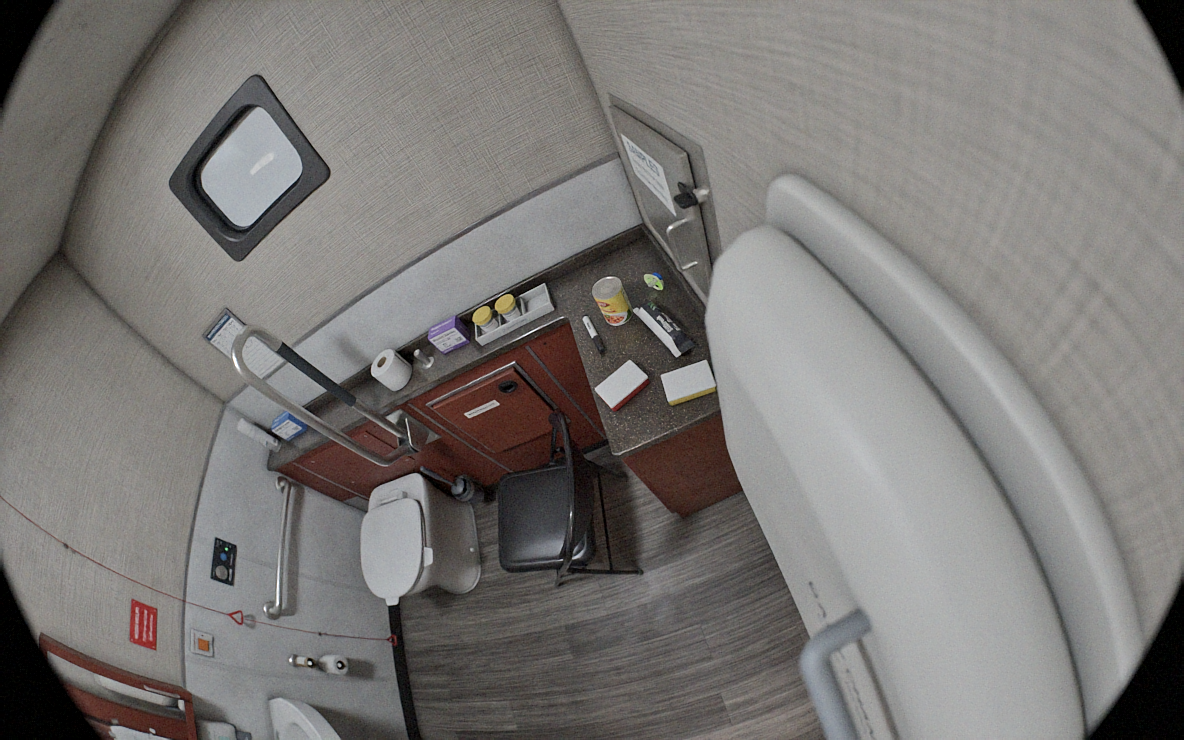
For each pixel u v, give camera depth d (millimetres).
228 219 732
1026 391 108
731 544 1262
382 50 598
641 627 1174
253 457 1154
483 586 1468
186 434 861
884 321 212
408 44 610
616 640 1167
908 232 176
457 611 1417
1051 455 86
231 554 825
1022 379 112
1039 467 92
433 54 646
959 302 152
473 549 1553
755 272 270
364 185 808
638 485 1550
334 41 538
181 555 620
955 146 112
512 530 1167
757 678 904
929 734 71
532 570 1093
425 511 1331
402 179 833
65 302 392
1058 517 75
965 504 122
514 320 1079
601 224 1095
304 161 695
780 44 192
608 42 516
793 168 270
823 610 263
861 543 159
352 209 838
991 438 130
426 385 1109
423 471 1352
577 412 1449
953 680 77
